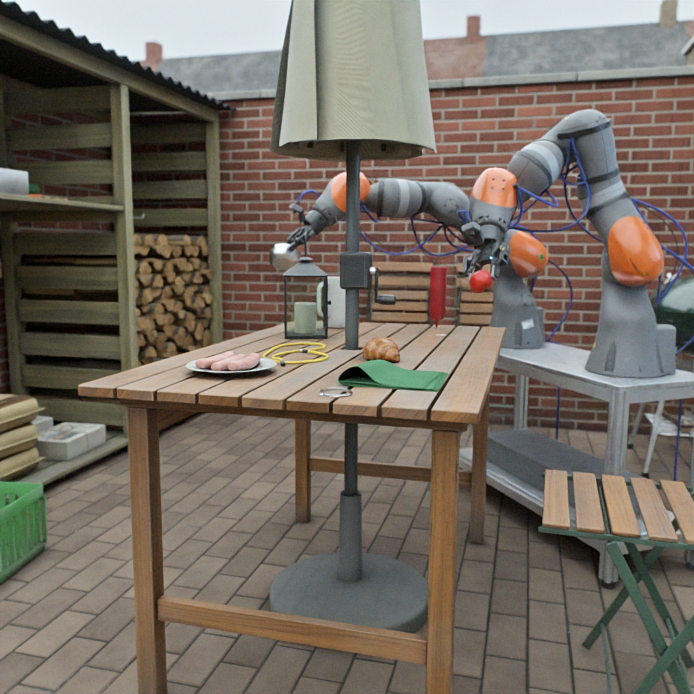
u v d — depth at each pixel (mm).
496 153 3728
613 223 2028
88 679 1576
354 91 1551
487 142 3732
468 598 1956
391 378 1359
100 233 3245
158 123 4226
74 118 3920
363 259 1752
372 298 3965
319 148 1852
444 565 1263
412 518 2536
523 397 2983
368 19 1545
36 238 3342
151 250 3517
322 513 2575
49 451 2967
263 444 3480
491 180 1873
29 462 2768
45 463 2927
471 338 2039
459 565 2160
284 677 1588
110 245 3240
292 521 2497
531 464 2457
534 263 2578
